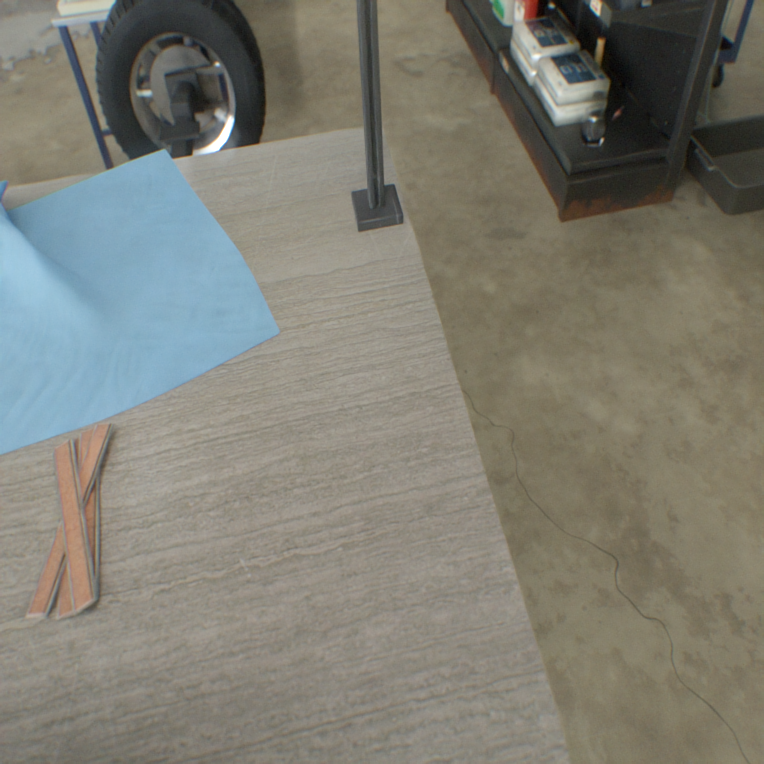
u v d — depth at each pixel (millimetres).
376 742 396
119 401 586
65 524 498
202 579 472
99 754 401
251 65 2134
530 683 412
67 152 2644
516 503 1482
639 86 2246
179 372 605
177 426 565
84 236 754
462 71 2891
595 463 1538
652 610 1307
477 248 2084
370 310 645
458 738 395
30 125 2814
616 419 1616
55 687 429
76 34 3444
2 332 656
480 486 507
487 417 1645
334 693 416
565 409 1646
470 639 432
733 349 1740
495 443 1593
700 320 1817
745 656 1239
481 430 1621
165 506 513
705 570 1353
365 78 640
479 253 2067
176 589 468
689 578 1344
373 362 599
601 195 2104
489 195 2268
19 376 613
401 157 2463
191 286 684
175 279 693
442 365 591
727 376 1682
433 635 435
